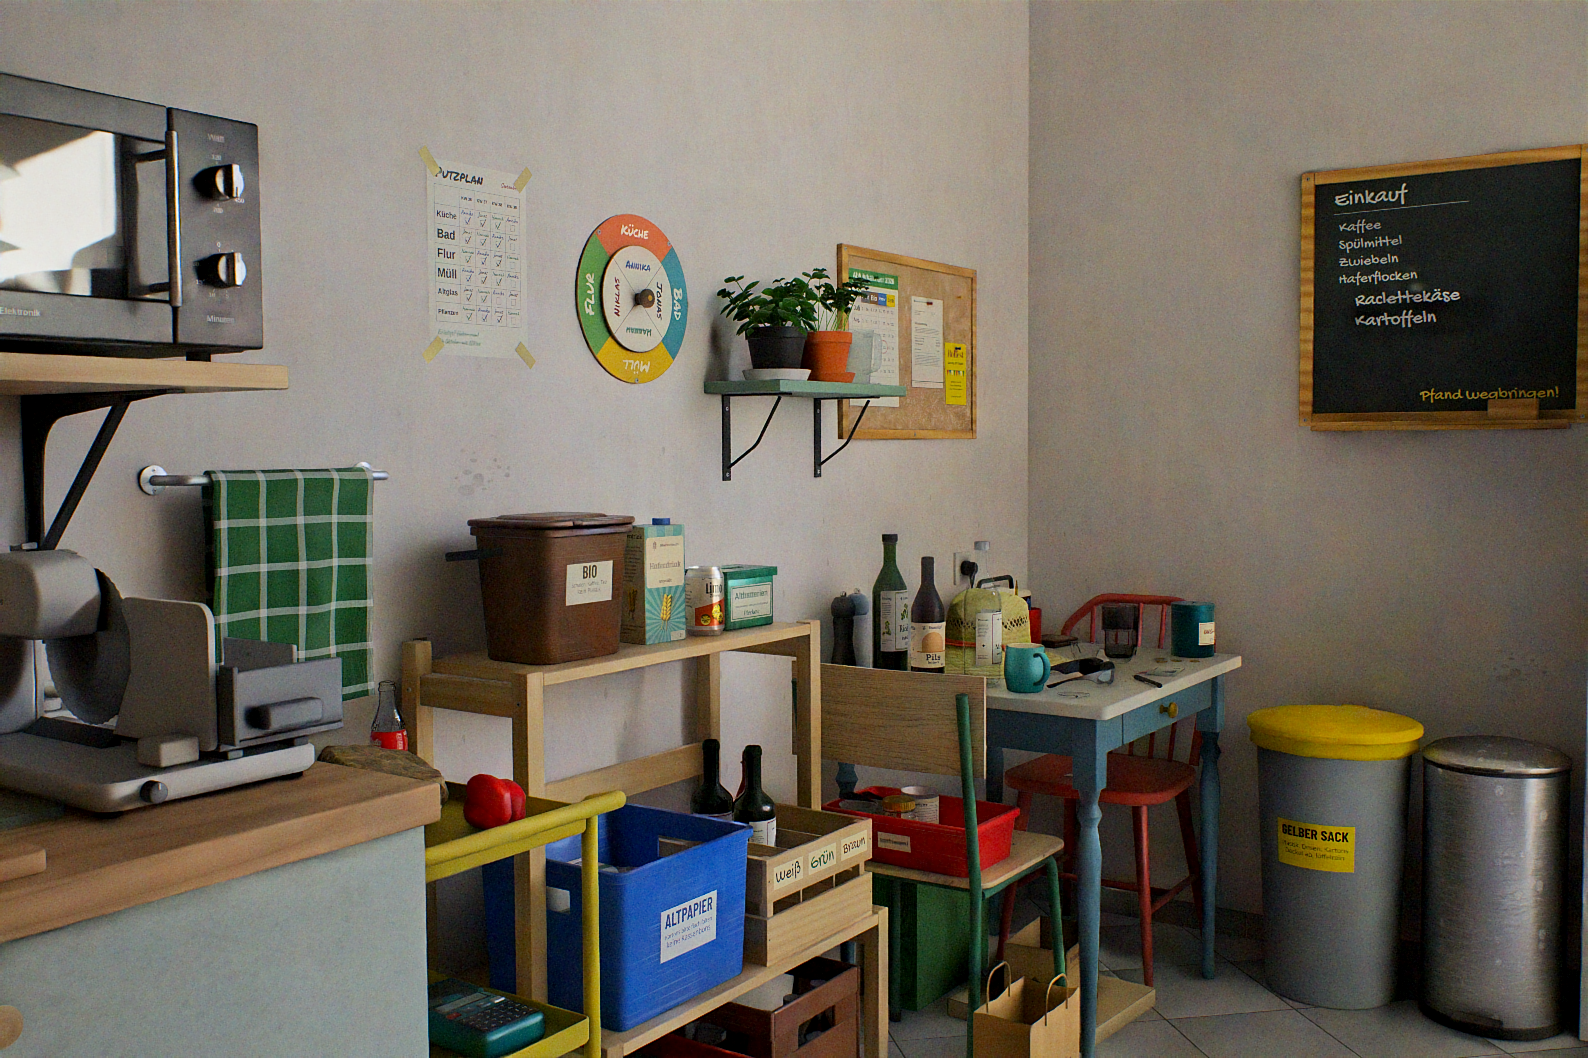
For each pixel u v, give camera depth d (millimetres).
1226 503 3673
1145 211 3756
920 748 2650
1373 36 3424
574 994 2106
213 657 1431
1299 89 3525
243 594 1908
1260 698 3648
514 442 2403
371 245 2156
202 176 1522
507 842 1717
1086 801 2812
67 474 1789
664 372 2712
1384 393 3438
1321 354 3514
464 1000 1975
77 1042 1215
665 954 2128
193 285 1517
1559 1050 3002
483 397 2345
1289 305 3562
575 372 2517
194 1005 1303
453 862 1737
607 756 2609
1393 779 3187
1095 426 3860
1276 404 3591
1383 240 3423
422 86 2227
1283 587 3603
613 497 2605
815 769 2659
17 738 1569
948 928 3332
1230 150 3626
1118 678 3069
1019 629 3200
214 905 1317
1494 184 3284
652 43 2661
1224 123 3631
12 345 1470
